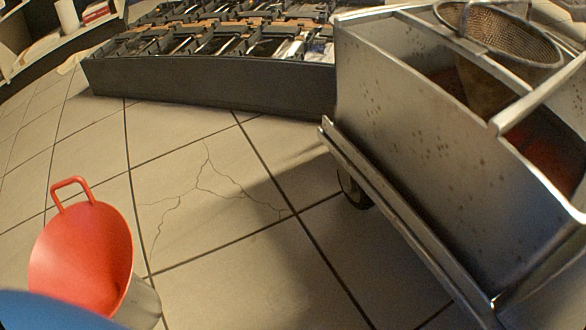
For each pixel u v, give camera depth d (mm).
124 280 345
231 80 723
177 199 608
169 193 620
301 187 608
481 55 264
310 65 626
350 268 480
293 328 415
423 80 254
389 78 306
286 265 494
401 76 286
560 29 1268
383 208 394
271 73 672
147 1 1870
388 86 314
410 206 349
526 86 224
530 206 185
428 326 387
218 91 763
